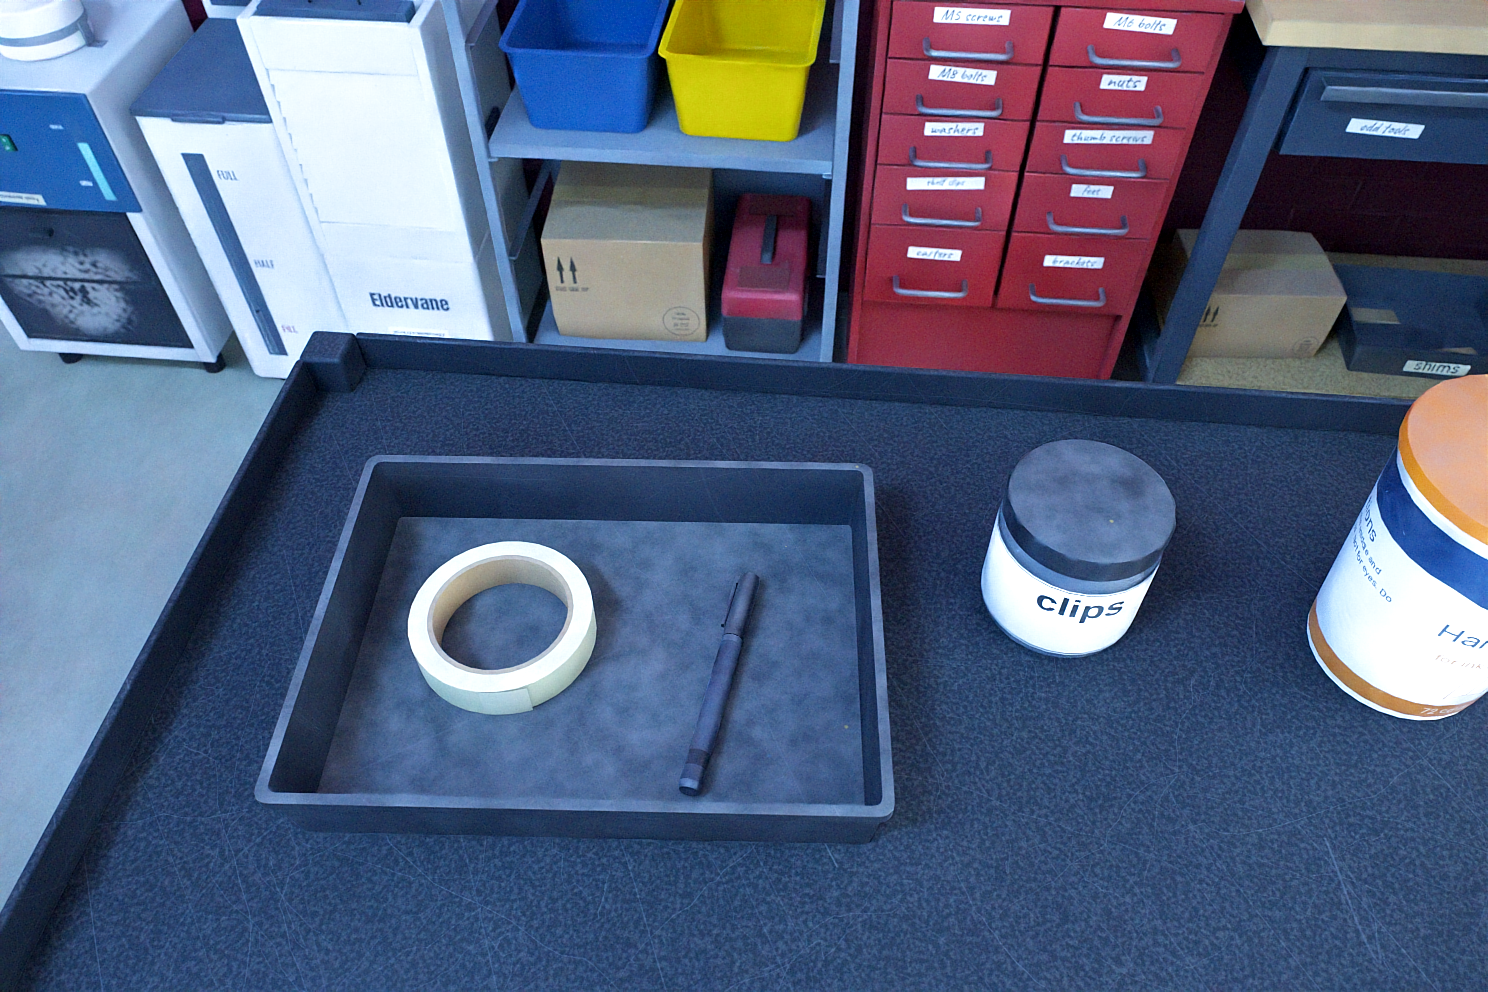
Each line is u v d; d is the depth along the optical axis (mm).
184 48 1954
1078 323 2025
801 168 1796
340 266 2034
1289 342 2040
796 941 526
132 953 522
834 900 539
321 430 748
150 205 2003
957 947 524
